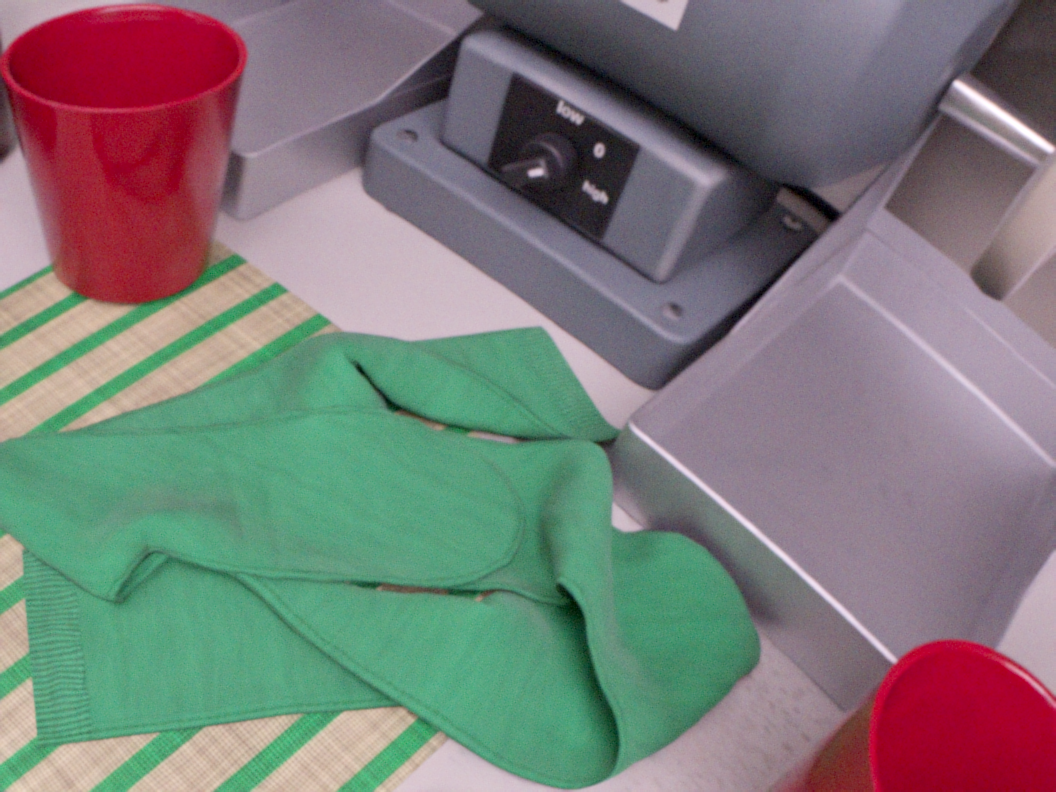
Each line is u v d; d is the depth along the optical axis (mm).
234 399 333
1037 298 316
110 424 327
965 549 332
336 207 385
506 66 309
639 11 246
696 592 298
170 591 302
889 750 247
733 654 293
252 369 340
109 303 353
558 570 281
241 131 401
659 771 292
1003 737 219
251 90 416
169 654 294
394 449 318
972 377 368
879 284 377
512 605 282
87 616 298
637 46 260
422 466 322
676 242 313
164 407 331
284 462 318
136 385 337
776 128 247
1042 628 325
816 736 299
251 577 293
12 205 379
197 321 351
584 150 310
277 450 318
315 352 314
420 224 378
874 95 221
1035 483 352
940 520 337
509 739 285
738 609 299
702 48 241
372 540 310
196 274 351
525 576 309
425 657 281
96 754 284
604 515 291
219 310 354
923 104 227
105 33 300
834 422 352
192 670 292
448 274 371
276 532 304
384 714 292
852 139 240
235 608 300
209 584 304
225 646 295
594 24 265
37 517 298
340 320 357
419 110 373
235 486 314
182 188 301
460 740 280
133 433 320
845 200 427
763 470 338
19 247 368
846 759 205
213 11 429
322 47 437
